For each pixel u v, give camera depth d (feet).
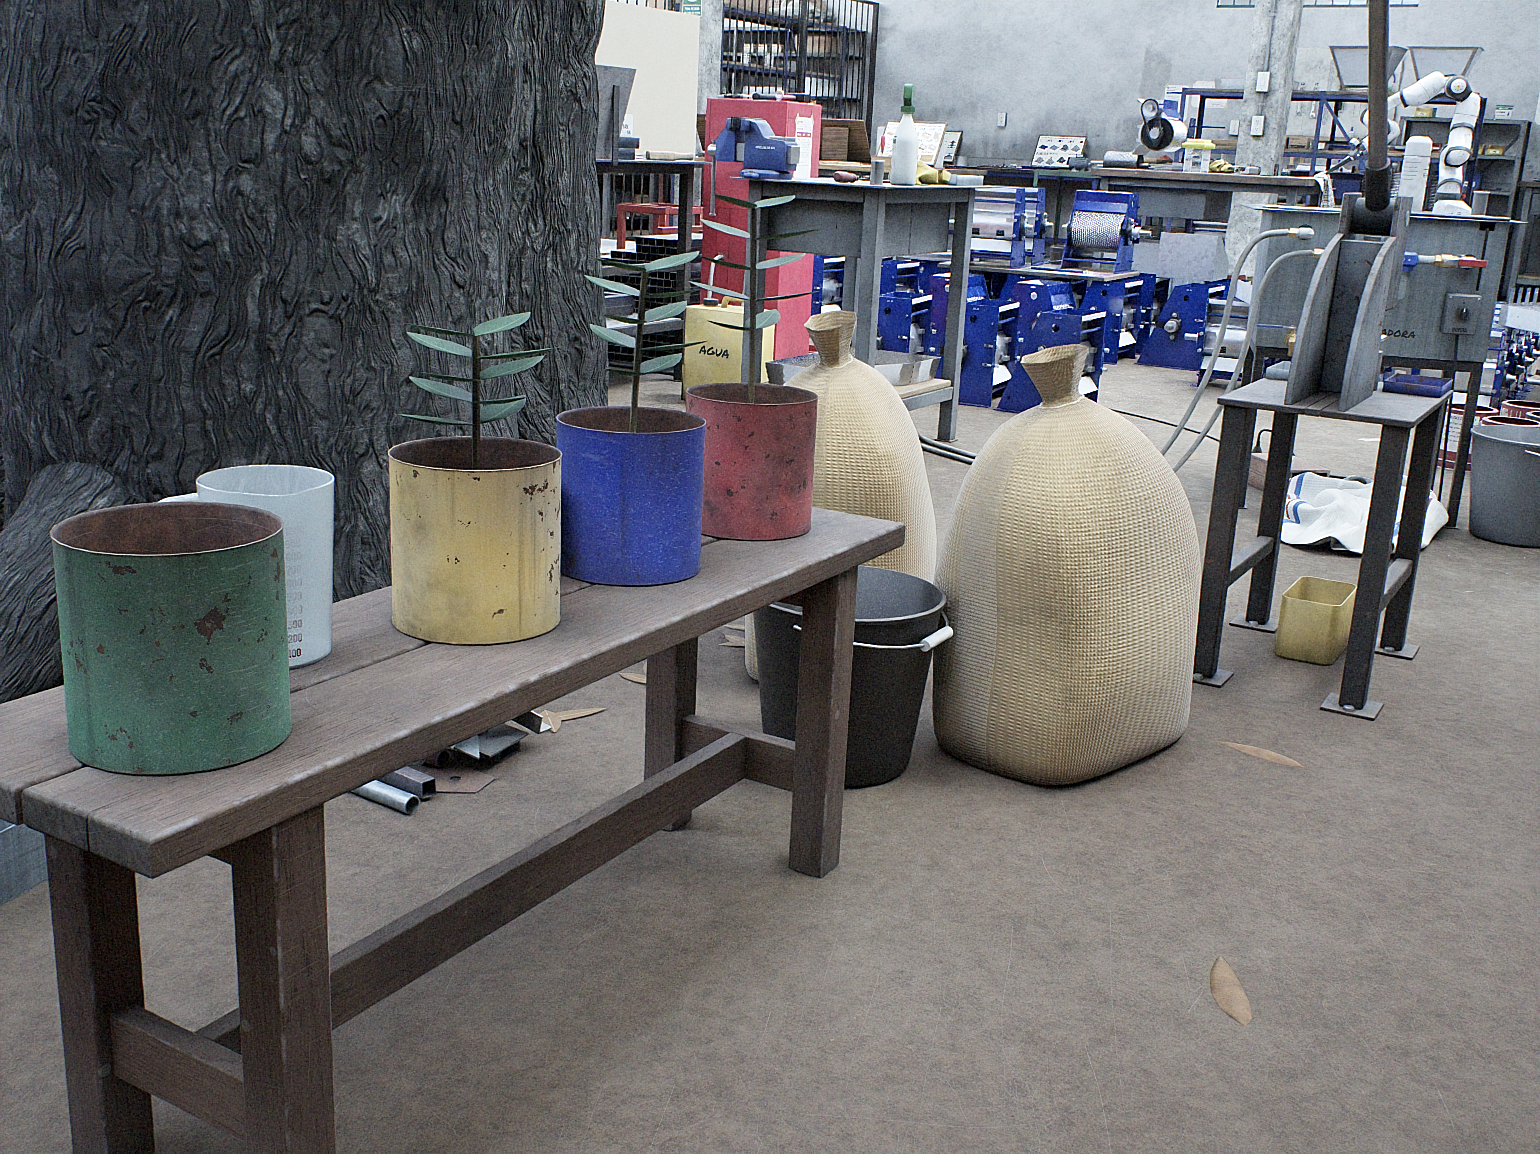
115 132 7.781
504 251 9.192
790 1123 4.772
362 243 8.269
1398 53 33.072
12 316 8.342
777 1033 5.251
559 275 9.895
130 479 8.292
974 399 18.502
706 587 5.330
